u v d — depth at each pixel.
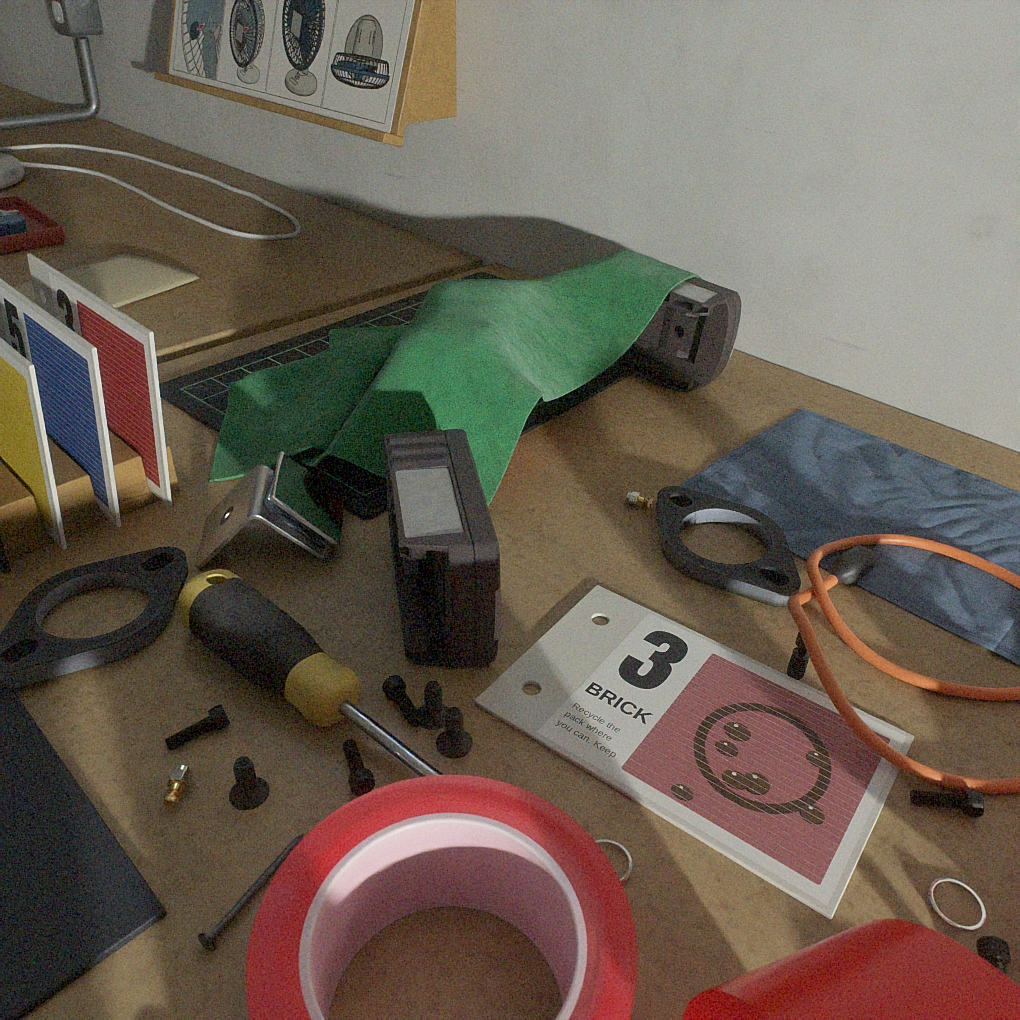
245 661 0.377
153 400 0.461
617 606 0.440
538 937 0.290
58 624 0.420
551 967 0.287
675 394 0.647
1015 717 0.388
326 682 0.361
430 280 0.859
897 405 0.644
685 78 0.664
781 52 0.605
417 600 0.426
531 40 0.753
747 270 0.690
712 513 0.503
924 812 0.345
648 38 0.673
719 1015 0.205
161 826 0.329
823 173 0.617
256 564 0.464
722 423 0.611
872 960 0.196
